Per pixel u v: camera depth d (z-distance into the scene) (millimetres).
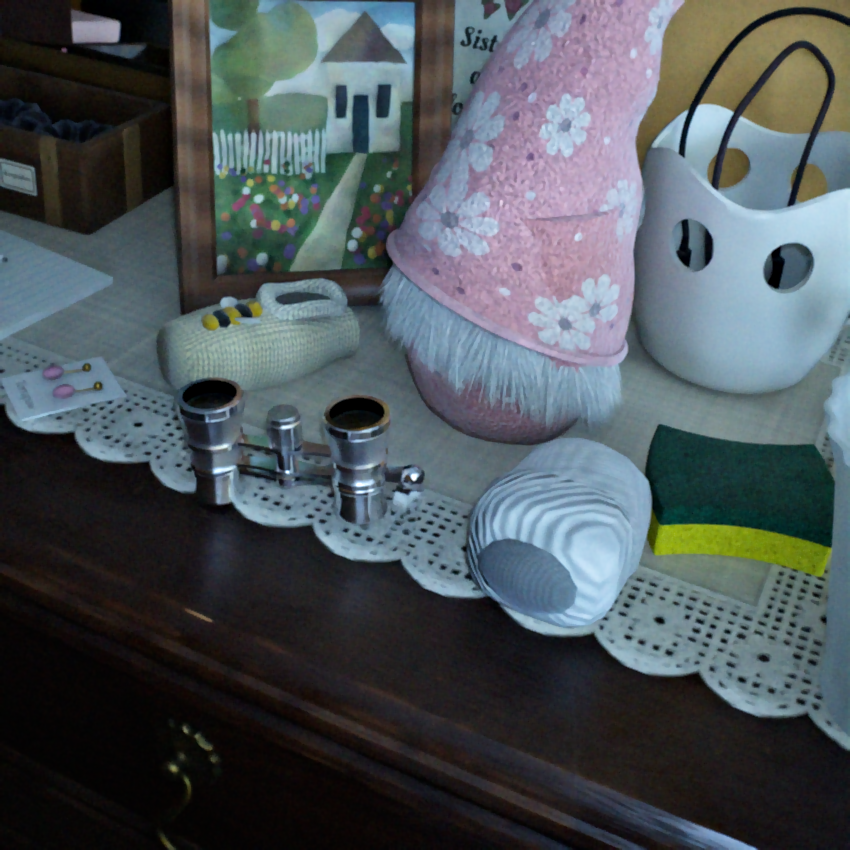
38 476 552
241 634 479
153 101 816
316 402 625
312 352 630
